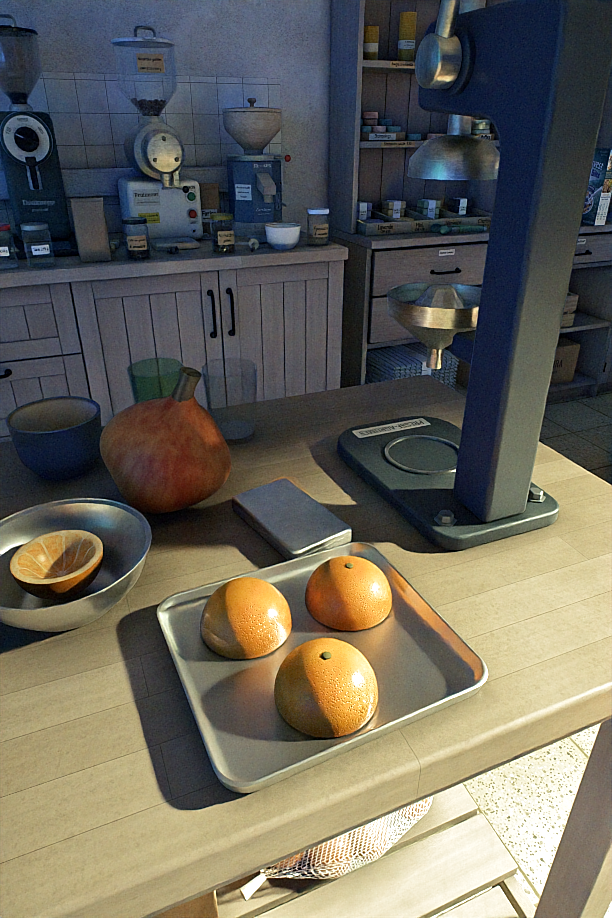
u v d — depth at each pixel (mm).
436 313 583
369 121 2399
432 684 440
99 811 361
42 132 1832
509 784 1322
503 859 941
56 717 419
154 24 2095
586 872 717
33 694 436
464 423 587
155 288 1895
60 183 1970
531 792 1306
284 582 538
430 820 994
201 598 514
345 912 878
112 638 483
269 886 908
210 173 2327
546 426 2904
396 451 724
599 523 624
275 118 2114
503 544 593
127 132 2205
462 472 605
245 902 889
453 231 2437
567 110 430
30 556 518
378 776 381
